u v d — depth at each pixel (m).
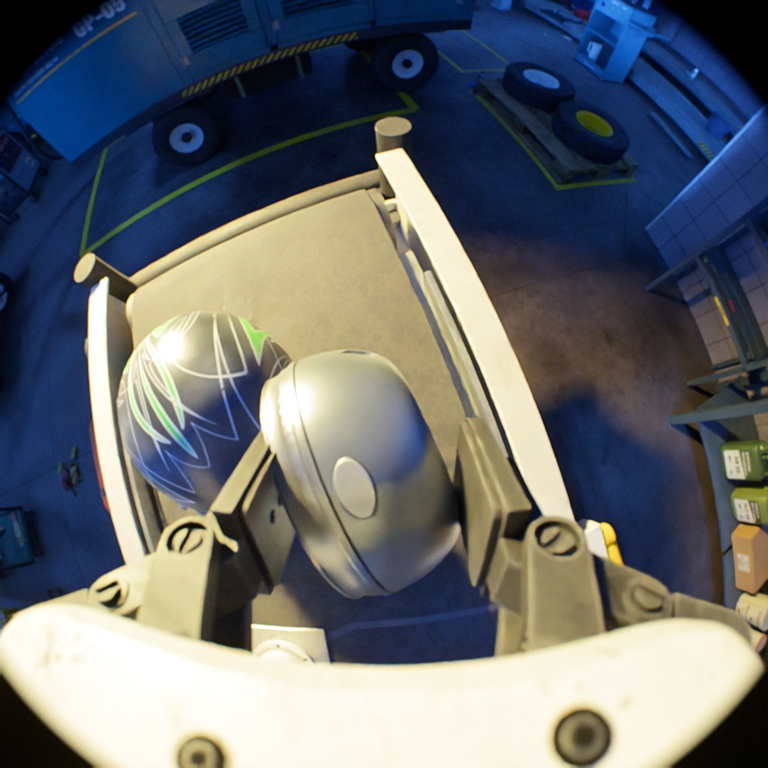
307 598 0.463
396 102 1.875
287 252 0.578
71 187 2.049
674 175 1.692
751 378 1.073
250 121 1.929
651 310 1.487
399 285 0.552
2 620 0.834
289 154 1.806
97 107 0.996
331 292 0.556
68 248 1.848
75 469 1.456
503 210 1.637
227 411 0.278
